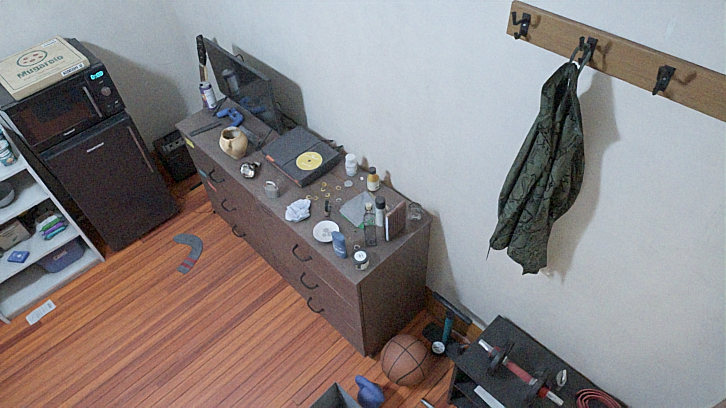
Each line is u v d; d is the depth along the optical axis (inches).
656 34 39.35
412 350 87.14
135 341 101.51
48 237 105.39
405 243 76.42
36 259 102.81
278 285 108.70
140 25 111.43
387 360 87.72
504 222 57.53
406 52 63.17
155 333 102.52
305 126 98.04
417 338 90.90
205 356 98.37
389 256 74.64
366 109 77.86
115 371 97.30
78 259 113.49
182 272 112.07
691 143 42.22
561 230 60.40
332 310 90.84
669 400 63.08
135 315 105.69
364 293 76.26
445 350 95.56
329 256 75.06
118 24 107.84
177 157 126.81
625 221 52.29
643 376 64.28
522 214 56.07
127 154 104.37
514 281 74.21
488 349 73.15
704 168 42.59
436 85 62.48
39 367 98.77
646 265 53.50
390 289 83.26
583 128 49.66
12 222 102.80
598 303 62.86
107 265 115.25
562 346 74.42
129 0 106.82
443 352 94.13
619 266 56.57
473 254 78.52
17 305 106.02
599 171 51.17
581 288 63.69
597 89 46.04
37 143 91.84
